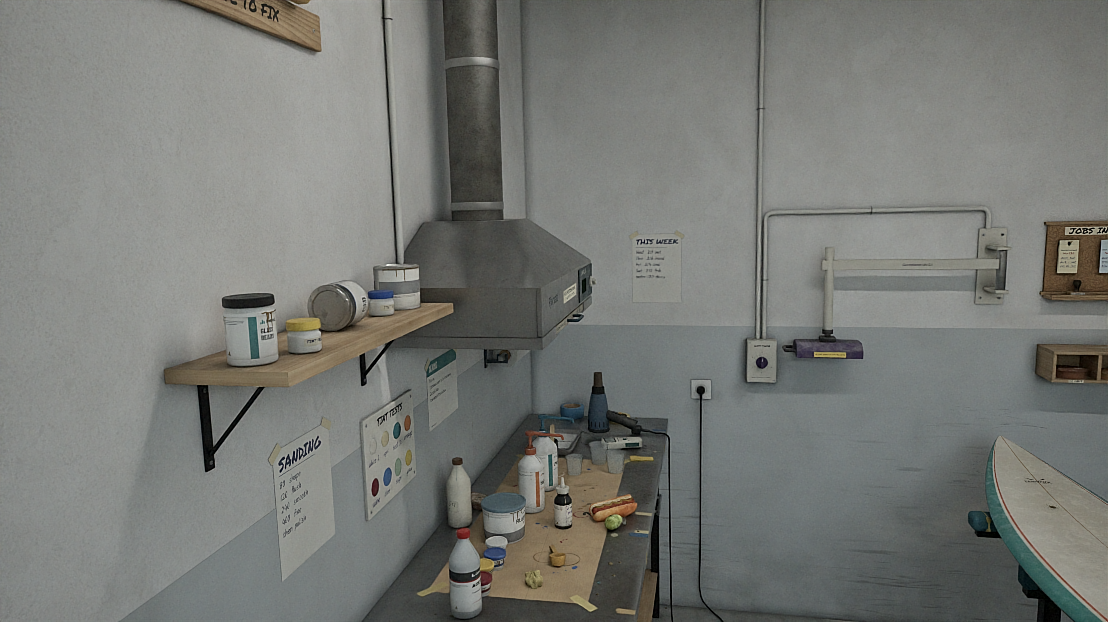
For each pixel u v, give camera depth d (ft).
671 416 10.971
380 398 6.052
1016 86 9.481
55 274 3.025
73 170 3.109
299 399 4.843
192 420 3.834
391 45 6.080
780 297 10.424
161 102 3.608
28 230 2.905
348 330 4.623
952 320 10.018
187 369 3.610
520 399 10.647
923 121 9.750
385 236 6.133
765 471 10.806
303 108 4.877
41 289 2.962
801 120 10.046
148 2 3.523
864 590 10.761
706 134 10.316
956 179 9.768
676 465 11.059
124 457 3.388
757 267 10.369
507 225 6.642
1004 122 9.565
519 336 5.881
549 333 6.112
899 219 9.974
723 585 11.173
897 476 10.445
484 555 6.443
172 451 3.692
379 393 6.033
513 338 5.894
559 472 8.741
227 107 4.104
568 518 7.213
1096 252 9.528
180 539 3.752
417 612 5.826
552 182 10.840
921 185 9.862
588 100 10.573
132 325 3.431
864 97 9.851
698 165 10.396
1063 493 8.134
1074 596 6.219
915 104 9.741
